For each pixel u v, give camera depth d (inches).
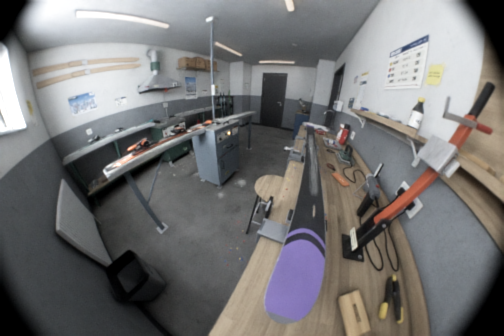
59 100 22.58
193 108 121.54
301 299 6.42
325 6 24.80
